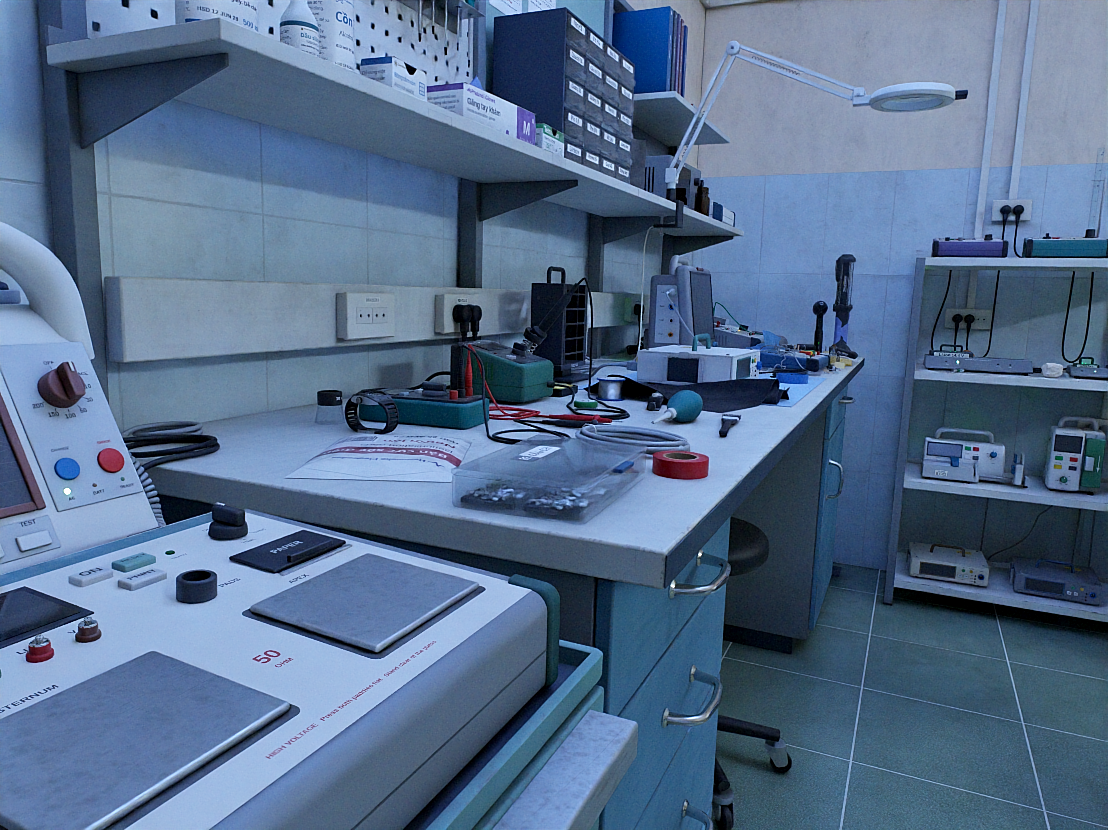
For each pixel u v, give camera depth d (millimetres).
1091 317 2816
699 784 1022
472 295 1561
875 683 2264
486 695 427
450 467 845
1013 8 2801
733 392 1494
